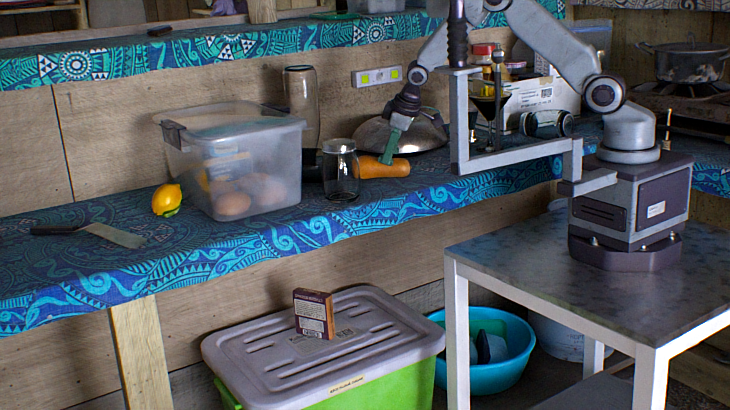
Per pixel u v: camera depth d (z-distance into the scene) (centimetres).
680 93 204.4
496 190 178.6
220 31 184.0
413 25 205.8
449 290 165.6
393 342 187.1
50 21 453.9
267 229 147.0
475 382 211.8
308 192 168.9
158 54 169.5
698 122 197.6
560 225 173.0
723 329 222.1
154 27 180.4
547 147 130.2
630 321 127.8
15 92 159.5
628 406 179.6
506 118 208.6
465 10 119.3
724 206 215.2
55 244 145.8
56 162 167.7
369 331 193.4
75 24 449.3
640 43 206.8
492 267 152.5
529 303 144.8
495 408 210.4
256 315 206.9
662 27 219.5
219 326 201.2
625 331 126.0
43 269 133.9
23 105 161.0
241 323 204.8
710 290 137.3
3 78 153.1
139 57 167.0
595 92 144.5
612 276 145.3
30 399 177.7
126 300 133.9
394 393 185.7
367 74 204.1
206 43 175.0
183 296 193.1
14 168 163.1
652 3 207.3
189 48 172.9
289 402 165.2
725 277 142.1
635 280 143.0
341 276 219.8
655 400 125.2
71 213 163.9
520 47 236.7
